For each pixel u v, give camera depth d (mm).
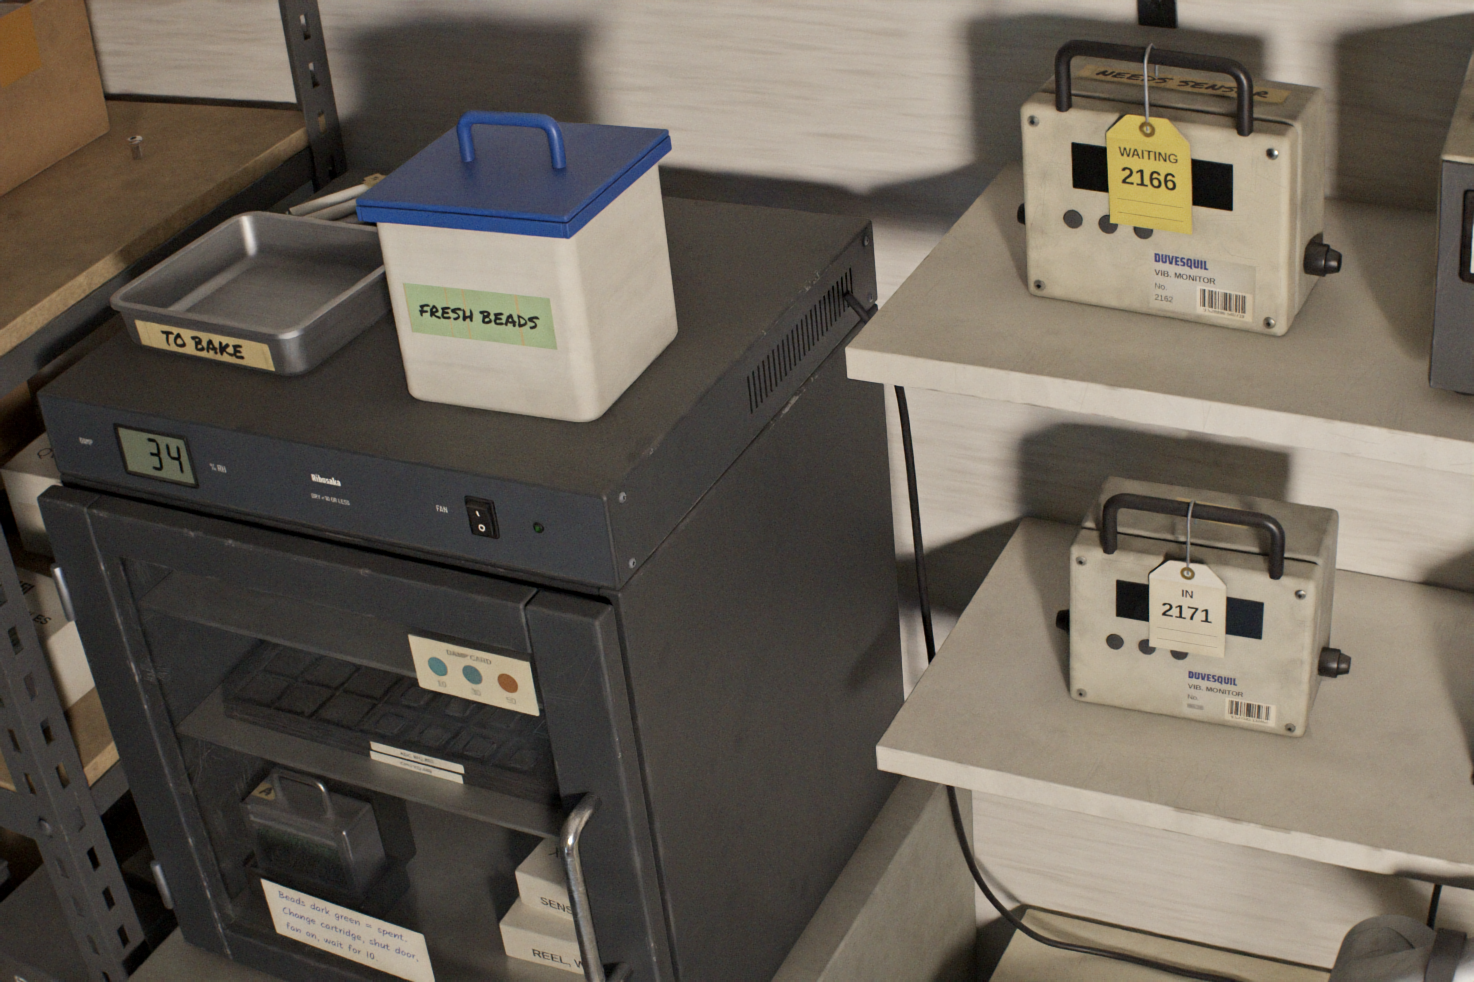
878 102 1316
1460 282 943
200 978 1371
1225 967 1533
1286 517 1190
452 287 1063
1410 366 1019
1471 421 967
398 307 1086
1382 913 1473
